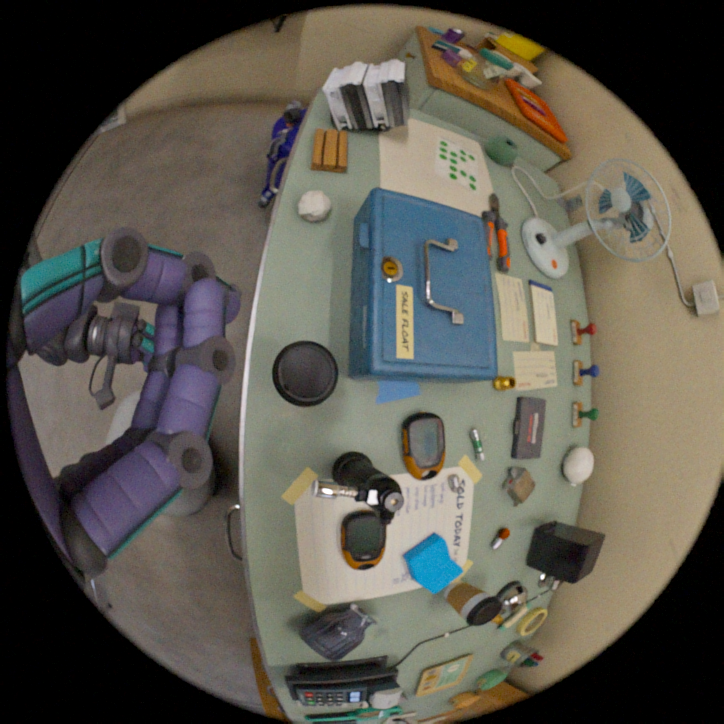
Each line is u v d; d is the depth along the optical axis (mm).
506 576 488
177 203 1023
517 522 503
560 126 575
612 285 566
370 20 563
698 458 280
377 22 580
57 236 736
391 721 332
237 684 776
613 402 556
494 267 534
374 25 608
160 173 987
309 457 397
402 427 433
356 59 899
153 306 978
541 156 669
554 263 567
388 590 409
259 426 380
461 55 530
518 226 577
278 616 347
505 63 366
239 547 995
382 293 355
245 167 1137
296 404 303
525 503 512
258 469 373
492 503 485
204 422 56
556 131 548
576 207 647
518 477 479
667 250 379
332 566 387
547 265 561
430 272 380
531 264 574
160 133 968
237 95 1068
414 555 406
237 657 856
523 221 586
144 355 241
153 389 60
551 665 373
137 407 58
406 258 371
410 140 510
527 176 629
